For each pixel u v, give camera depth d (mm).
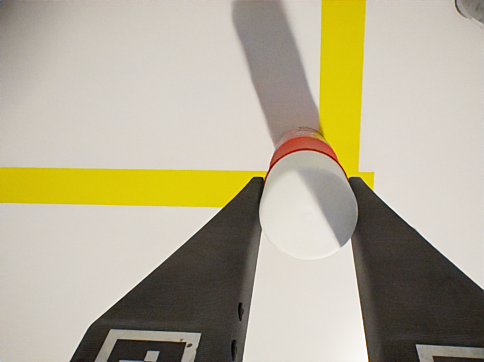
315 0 247
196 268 98
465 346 75
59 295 307
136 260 295
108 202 288
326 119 260
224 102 265
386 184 265
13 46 272
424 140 257
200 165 276
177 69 264
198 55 261
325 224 114
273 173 126
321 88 257
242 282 96
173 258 102
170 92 268
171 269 98
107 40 265
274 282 287
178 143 274
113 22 262
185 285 93
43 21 267
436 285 89
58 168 286
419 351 74
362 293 102
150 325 83
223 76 262
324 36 250
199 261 101
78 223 294
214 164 274
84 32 266
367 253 101
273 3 250
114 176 283
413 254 99
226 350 79
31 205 295
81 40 267
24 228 299
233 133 269
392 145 260
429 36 245
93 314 308
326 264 281
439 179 261
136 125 275
